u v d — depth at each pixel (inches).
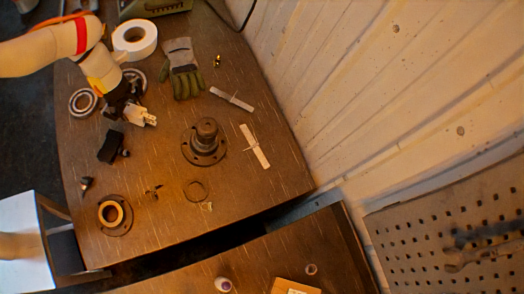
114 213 25.81
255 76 36.08
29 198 24.65
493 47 11.12
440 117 16.45
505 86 11.18
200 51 35.41
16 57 10.42
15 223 22.91
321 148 33.03
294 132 37.34
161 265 54.79
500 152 12.81
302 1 26.17
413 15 16.05
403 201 21.36
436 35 15.00
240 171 31.00
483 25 11.07
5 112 54.00
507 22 9.34
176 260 56.08
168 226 26.93
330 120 29.78
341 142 29.03
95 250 23.85
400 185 22.70
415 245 19.57
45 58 12.75
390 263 22.96
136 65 32.32
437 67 15.85
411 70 18.28
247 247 26.70
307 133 34.84
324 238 29.00
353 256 28.55
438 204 16.69
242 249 26.51
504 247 10.14
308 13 26.79
